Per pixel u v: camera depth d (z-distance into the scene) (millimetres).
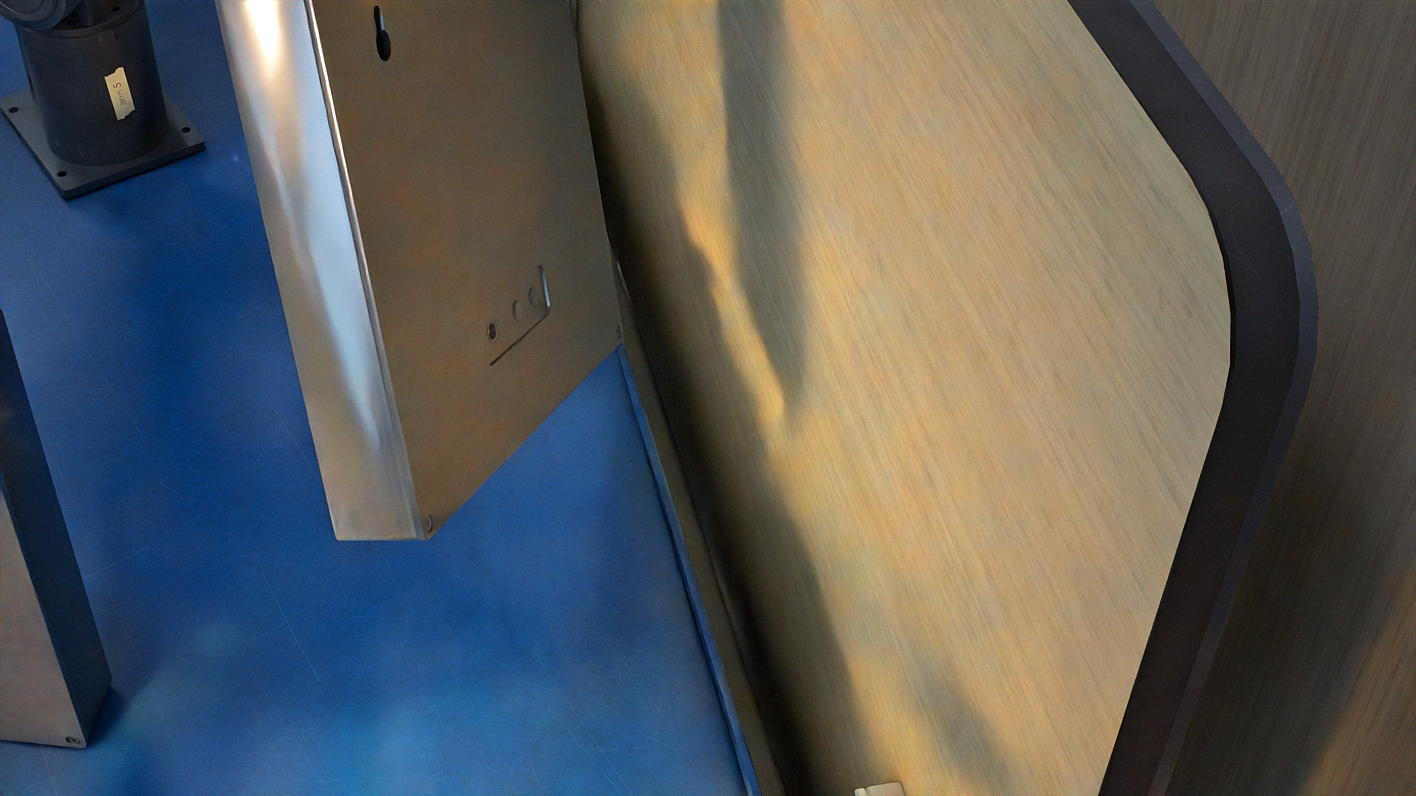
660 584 792
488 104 661
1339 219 614
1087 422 531
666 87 1055
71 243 942
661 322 1168
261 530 802
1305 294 444
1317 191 625
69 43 923
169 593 775
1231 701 742
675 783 720
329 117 560
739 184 912
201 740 722
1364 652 636
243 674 746
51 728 707
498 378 663
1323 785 677
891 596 749
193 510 810
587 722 738
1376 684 631
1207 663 526
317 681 745
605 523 812
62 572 675
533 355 693
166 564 787
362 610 772
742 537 1016
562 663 758
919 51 628
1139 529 505
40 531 651
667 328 1151
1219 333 445
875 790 767
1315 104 618
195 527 803
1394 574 611
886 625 762
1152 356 483
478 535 804
